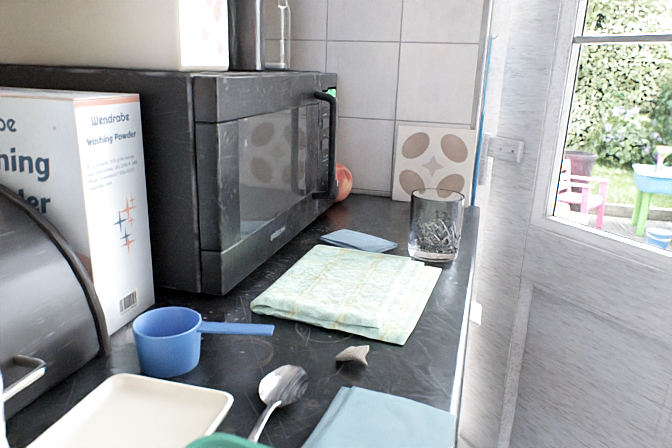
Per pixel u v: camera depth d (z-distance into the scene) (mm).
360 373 490
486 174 1132
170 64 567
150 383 446
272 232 730
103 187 507
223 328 482
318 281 652
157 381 445
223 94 553
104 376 472
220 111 550
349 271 687
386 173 1135
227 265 607
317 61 1111
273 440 399
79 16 580
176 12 553
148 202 599
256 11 689
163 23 556
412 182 1100
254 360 505
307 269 689
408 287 653
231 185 594
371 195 1166
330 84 911
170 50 562
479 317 721
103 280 521
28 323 426
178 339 464
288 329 566
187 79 544
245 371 487
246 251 653
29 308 431
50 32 595
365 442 390
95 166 493
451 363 511
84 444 382
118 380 450
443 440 395
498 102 1122
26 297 432
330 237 853
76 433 393
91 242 499
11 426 405
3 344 403
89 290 485
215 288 605
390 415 423
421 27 1034
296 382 465
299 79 764
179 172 577
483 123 1072
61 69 585
